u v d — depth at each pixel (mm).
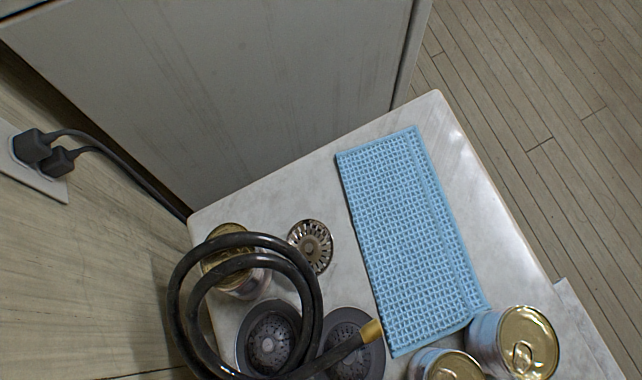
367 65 755
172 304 417
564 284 519
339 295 498
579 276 1343
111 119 536
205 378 442
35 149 400
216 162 765
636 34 1720
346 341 434
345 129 940
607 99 1598
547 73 1648
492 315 413
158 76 516
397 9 659
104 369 428
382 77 824
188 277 825
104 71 468
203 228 531
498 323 384
